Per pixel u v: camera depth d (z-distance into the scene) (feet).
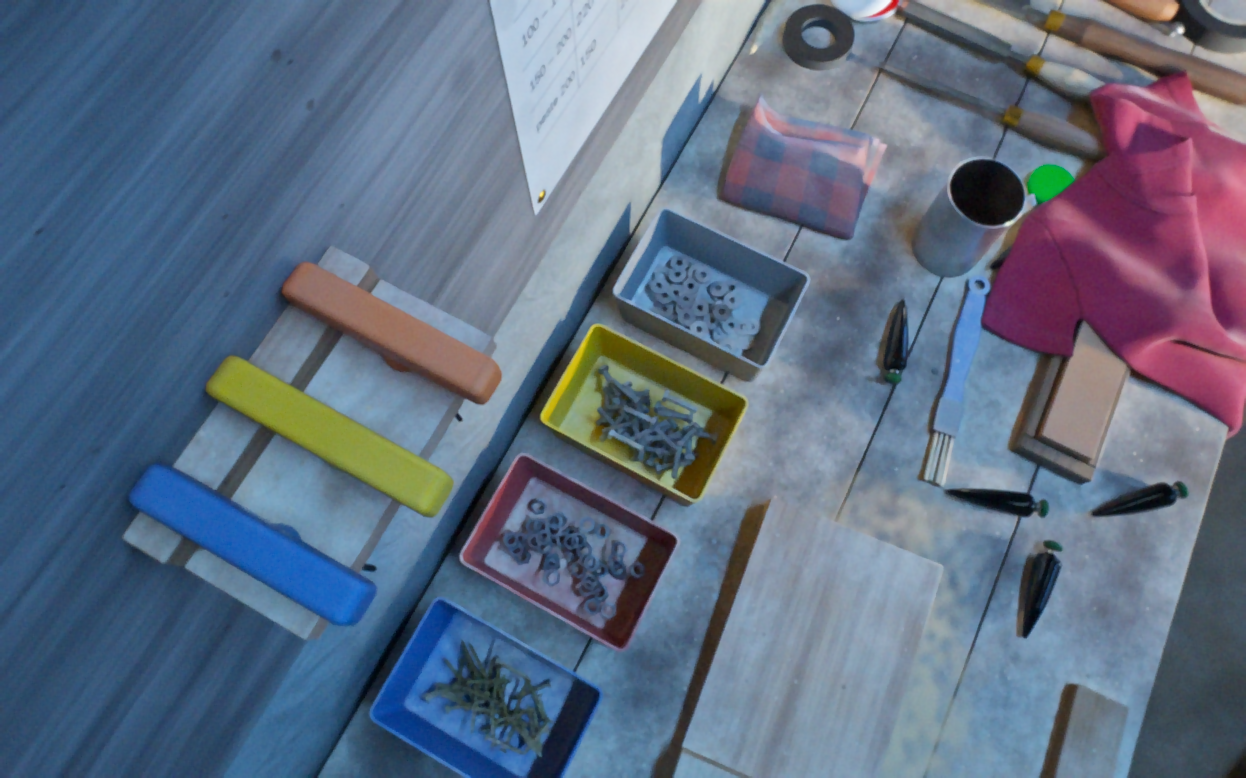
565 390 2.444
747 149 2.754
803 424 2.575
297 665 1.765
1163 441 2.567
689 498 2.267
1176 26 3.015
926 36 3.058
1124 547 2.461
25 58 0.552
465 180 1.234
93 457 0.777
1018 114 2.857
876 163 2.873
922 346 2.662
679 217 2.562
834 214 2.739
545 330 2.363
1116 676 2.344
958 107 2.959
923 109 2.954
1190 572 5.253
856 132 2.904
